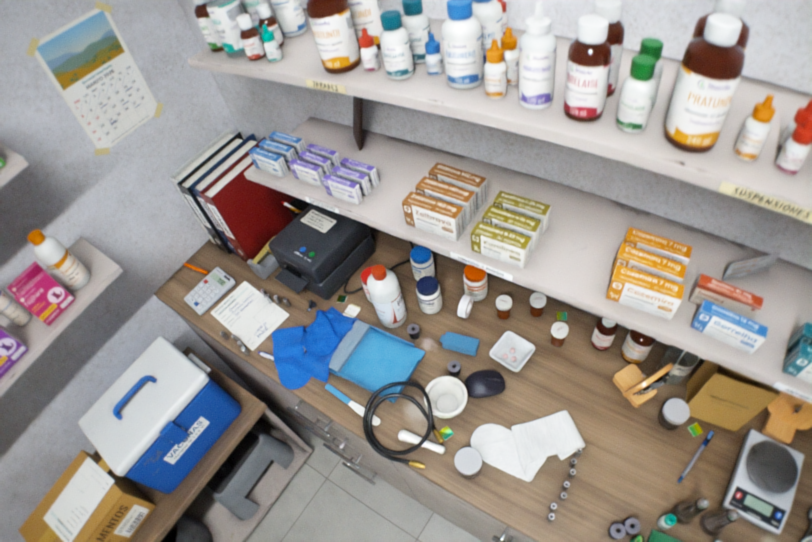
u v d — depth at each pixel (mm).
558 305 1148
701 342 631
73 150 1026
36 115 919
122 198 1191
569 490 874
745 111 488
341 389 1094
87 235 1139
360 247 1279
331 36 616
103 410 1173
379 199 924
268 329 1235
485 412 1006
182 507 1230
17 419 1109
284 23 771
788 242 668
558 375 1033
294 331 1193
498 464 928
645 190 775
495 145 903
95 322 1245
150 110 1163
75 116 998
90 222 1134
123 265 1267
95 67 991
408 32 612
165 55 1134
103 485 1123
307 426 1322
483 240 765
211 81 1289
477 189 821
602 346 1033
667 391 963
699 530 777
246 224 1309
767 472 777
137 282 1328
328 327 1188
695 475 842
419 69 639
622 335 1067
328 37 617
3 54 810
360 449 1327
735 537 754
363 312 1225
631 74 443
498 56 518
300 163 970
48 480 1245
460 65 557
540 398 1006
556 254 773
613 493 854
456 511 1225
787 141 401
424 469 948
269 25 738
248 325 1253
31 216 991
